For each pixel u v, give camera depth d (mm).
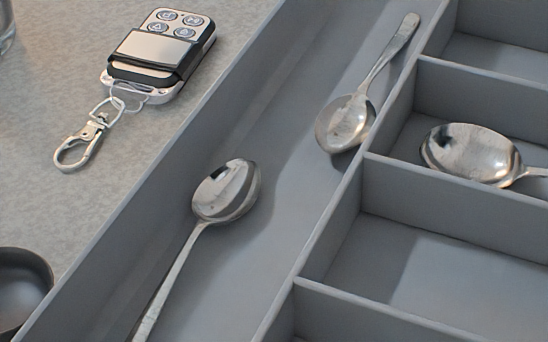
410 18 547
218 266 414
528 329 388
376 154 415
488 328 388
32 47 540
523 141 473
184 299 400
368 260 416
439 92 474
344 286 405
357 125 478
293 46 525
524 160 463
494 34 532
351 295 357
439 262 415
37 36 548
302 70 516
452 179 403
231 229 430
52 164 468
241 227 431
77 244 429
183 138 421
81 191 454
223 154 465
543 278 408
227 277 409
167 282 395
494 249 418
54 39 545
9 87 513
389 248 421
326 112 477
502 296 401
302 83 508
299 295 366
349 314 361
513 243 411
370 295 401
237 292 403
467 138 460
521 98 457
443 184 406
